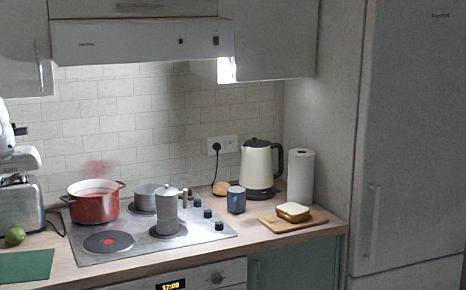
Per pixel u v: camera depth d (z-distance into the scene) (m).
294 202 2.241
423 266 2.357
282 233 2.085
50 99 2.180
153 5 1.876
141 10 1.908
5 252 1.940
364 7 1.963
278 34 2.147
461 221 2.377
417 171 2.195
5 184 1.794
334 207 2.281
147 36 1.789
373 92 2.000
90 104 2.248
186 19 1.890
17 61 1.792
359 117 2.054
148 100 2.343
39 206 2.065
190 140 2.474
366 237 2.180
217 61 2.084
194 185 2.544
